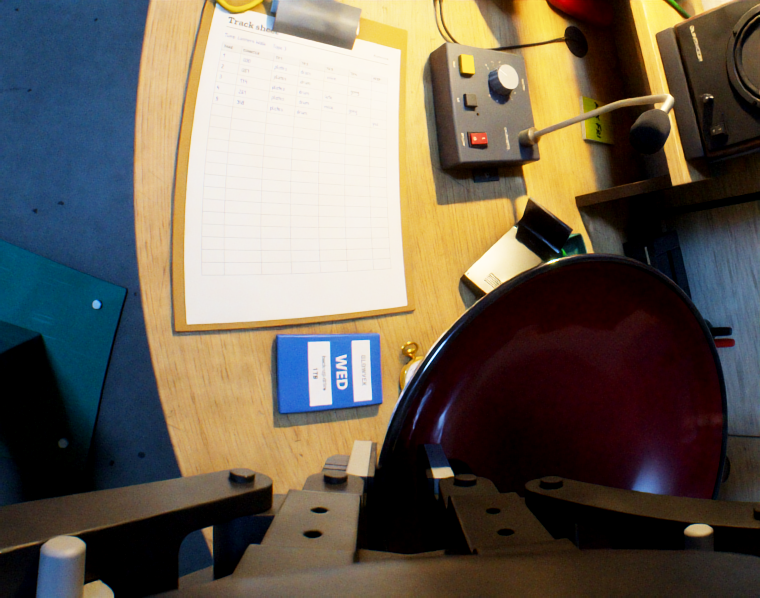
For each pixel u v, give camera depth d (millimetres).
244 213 294
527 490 73
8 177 373
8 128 387
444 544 62
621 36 896
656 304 171
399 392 354
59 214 447
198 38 291
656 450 164
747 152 567
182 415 196
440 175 483
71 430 331
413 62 495
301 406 271
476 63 525
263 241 300
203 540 427
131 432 424
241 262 279
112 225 536
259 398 251
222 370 236
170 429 184
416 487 96
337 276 346
